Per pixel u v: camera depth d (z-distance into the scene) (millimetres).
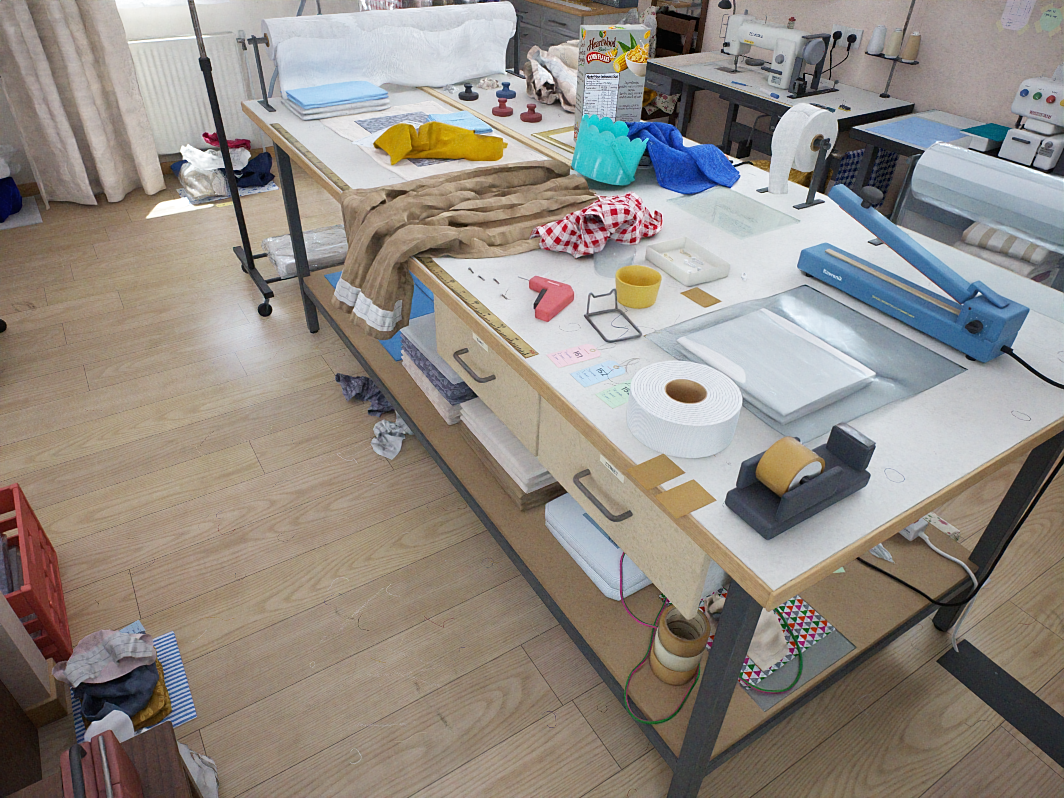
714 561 1033
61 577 1953
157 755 1057
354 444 2419
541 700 1702
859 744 1635
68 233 3671
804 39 3174
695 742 1260
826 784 1562
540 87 2631
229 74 4160
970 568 1719
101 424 2471
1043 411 1156
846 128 3064
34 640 1674
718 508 966
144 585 1939
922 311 1313
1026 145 2487
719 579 1076
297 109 2309
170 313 3067
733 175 1959
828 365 1199
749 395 1151
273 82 3966
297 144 2108
